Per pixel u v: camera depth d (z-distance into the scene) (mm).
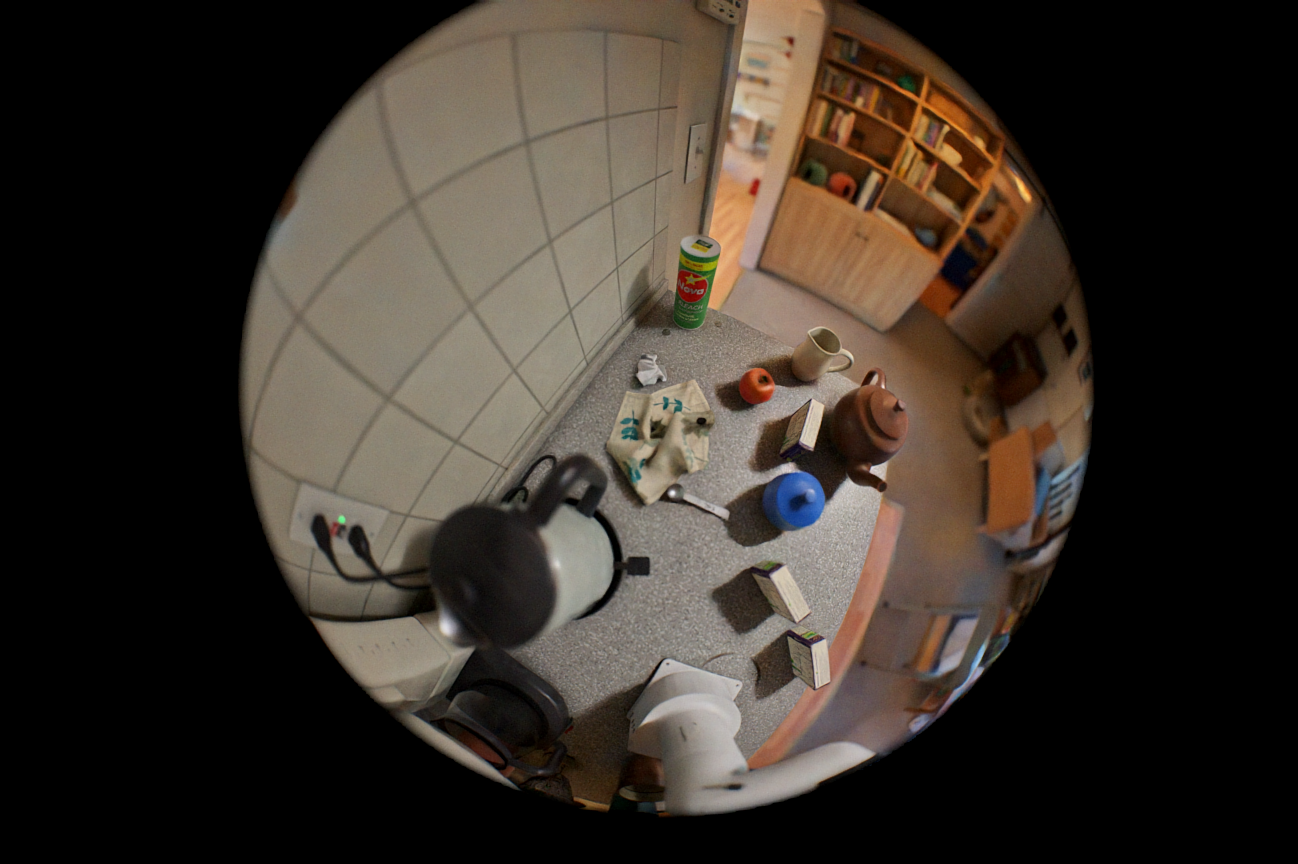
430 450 219
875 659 779
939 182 940
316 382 88
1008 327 1493
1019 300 1217
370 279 109
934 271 1242
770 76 2891
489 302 222
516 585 146
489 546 156
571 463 216
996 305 1499
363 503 144
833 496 401
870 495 401
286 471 60
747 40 2297
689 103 300
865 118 948
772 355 533
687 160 399
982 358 1966
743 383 448
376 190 80
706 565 347
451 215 144
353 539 120
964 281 2482
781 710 219
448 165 117
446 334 193
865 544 358
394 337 146
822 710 651
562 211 242
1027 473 741
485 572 146
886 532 1161
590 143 214
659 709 188
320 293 75
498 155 145
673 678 244
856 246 1502
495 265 207
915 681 588
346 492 125
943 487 1277
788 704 224
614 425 442
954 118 433
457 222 152
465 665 201
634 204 343
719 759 91
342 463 120
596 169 245
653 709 188
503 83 101
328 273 75
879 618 913
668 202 420
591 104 179
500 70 90
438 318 178
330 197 50
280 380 55
